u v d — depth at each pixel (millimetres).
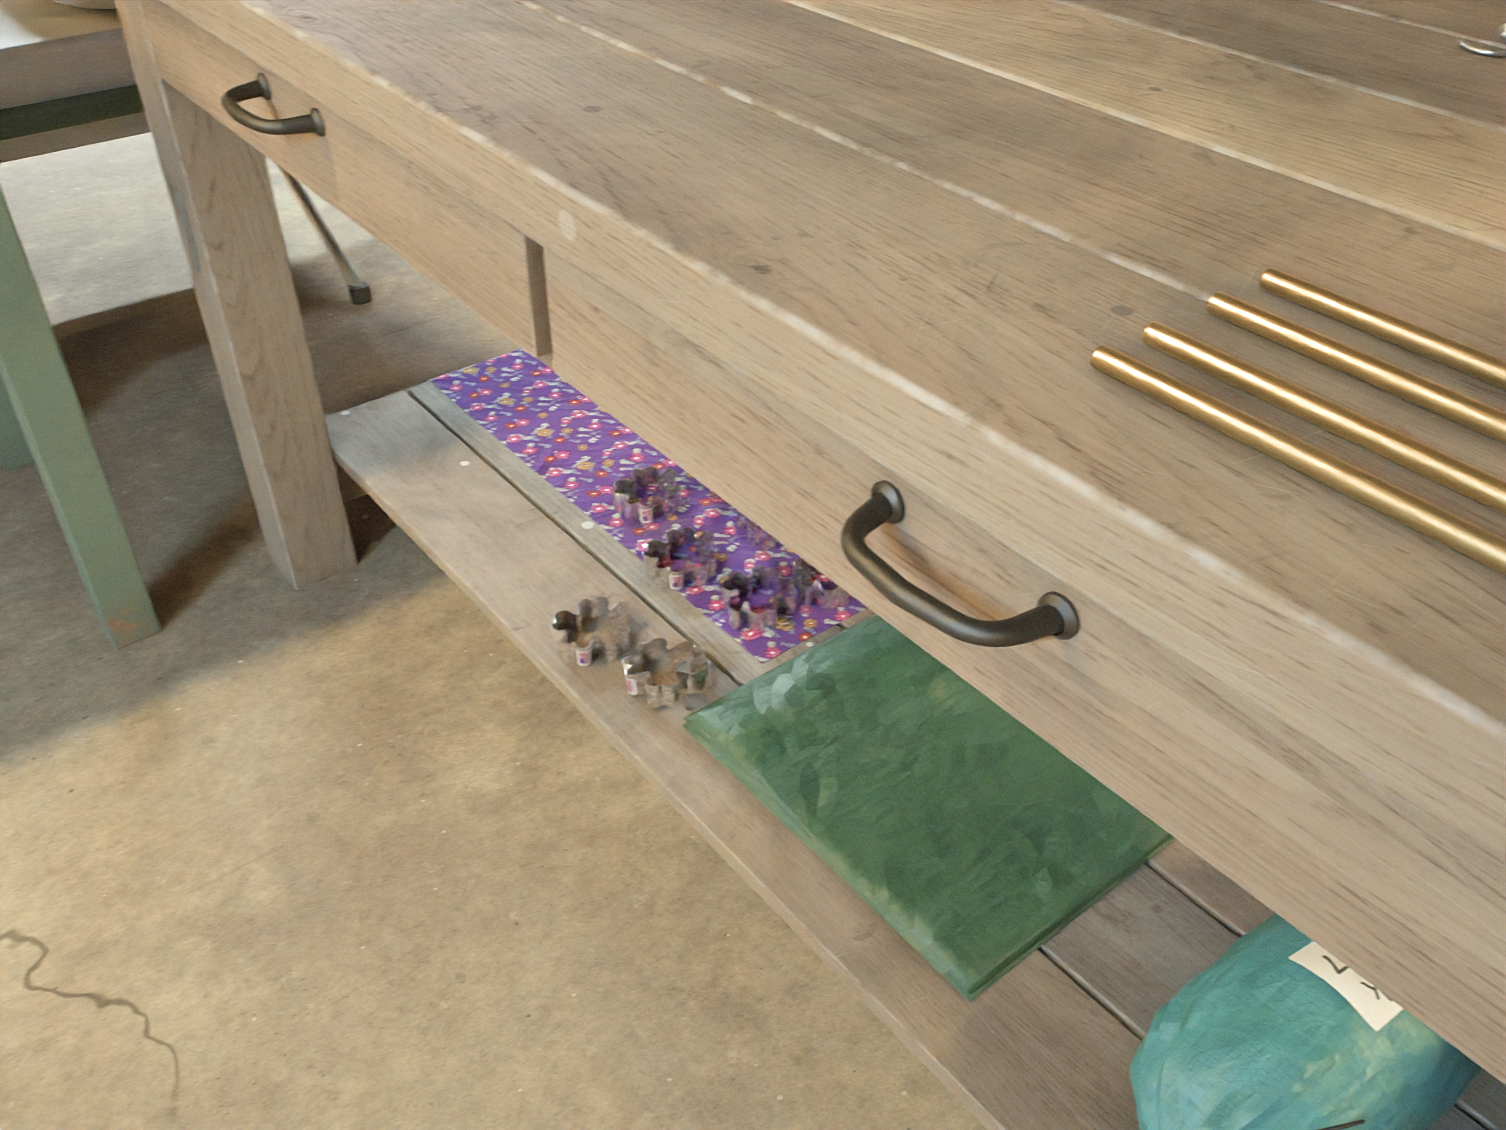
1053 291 505
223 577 1658
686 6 812
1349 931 465
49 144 1858
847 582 635
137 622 1545
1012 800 1121
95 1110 1094
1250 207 572
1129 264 528
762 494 666
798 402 502
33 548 1701
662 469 1541
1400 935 447
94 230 2485
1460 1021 441
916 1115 1099
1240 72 721
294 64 783
